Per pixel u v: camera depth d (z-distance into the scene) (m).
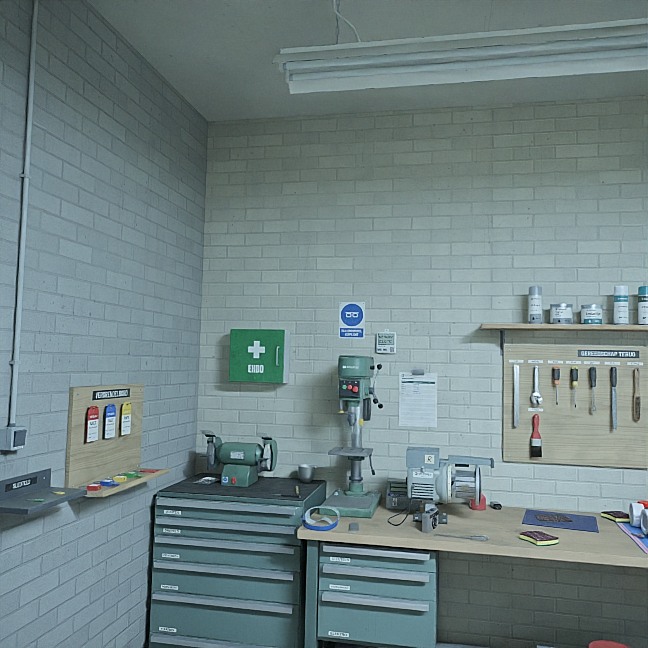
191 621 2.964
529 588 3.200
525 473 3.243
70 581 2.441
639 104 3.260
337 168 3.563
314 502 3.147
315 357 3.510
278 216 3.613
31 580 2.216
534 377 3.220
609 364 3.180
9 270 2.089
